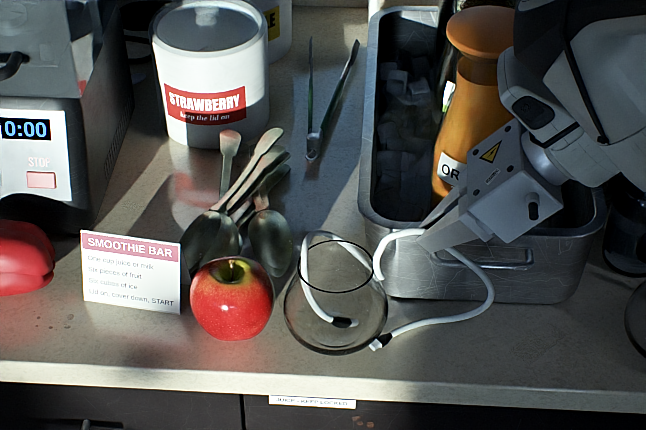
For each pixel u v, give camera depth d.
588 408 1.000
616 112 0.713
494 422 1.062
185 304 1.070
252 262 1.013
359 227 1.157
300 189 1.206
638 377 0.997
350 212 1.176
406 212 1.164
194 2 1.263
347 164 1.240
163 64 1.198
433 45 1.325
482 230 0.901
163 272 1.042
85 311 1.063
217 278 0.994
